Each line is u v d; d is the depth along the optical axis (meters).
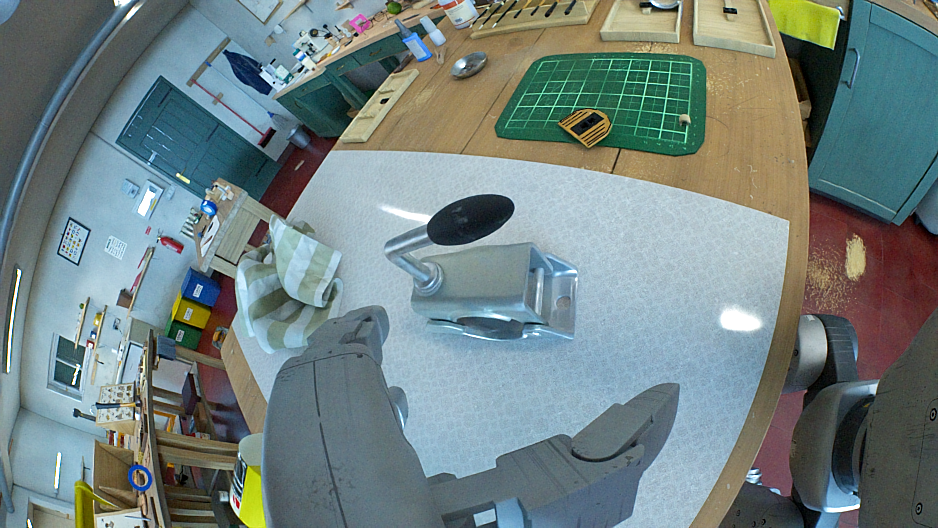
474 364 0.252
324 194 0.524
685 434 0.150
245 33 2.313
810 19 0.242
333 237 0.445
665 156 0.235
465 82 0.453
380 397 0.075
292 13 1.673
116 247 2.251
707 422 0.145
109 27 0.774
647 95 0.266
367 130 0.528
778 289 0.146
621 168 0.255
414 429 0.253
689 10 0.280
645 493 0.147
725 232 0.183
